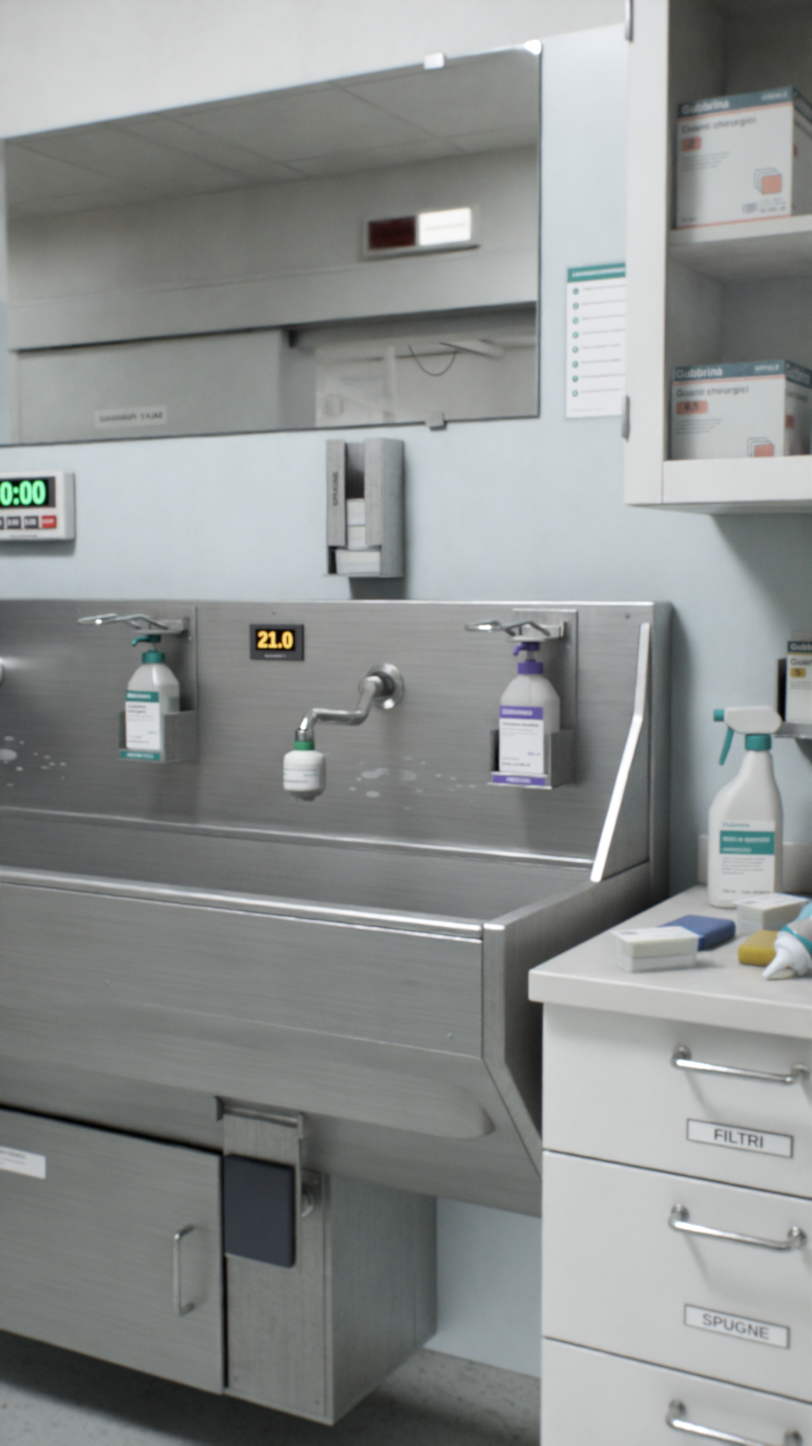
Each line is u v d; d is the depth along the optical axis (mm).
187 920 2041
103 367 2723
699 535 2244
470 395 2391
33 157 2762
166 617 2610
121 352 2702
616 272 2269
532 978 1771
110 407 2722
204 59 2585
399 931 1889
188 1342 2377
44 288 2772
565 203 2303
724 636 2238
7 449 2851
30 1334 2533
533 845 2323
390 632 2412
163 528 2697
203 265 2607
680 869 2296
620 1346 1781
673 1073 1726
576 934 2008
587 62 2271
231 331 2590
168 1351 2397
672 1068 1726
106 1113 2399
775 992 1675
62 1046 2221
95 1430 2513
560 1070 1791
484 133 2348
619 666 2237
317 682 2482
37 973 2172
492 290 2361
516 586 2387
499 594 2402
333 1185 2253
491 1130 1952
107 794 2703
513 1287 2481
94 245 2712
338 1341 2283
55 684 2741
